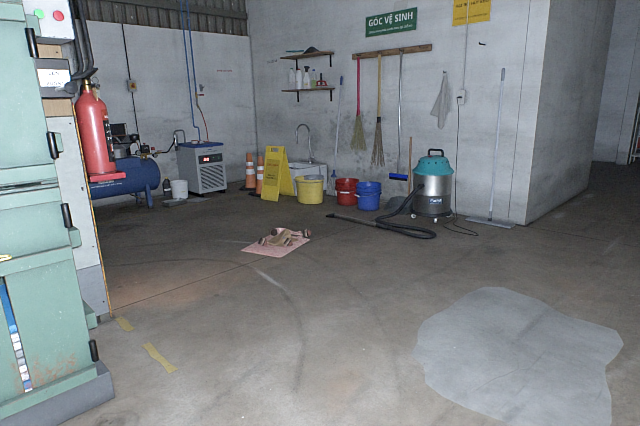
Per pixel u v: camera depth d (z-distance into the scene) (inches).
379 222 145.22
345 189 169.95
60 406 57.35
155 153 176.83
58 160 73.73
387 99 167.66
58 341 55.63
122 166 166.94
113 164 79.54
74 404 58.64
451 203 156.86
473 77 140.97
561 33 131.26
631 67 243.40
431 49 149.29
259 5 211.10
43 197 50.56
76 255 78.56
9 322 54.29
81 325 57.35
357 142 180.28
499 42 132.69
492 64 135.66
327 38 183.49
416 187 142.11
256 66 223.12
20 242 50.63
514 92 132.62
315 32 187.84
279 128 220.18
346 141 188.14
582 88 157.52
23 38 47.37
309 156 203.99
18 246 50.55
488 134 141.35
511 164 137.99
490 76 136.91
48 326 54.45
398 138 164.62
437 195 142.15
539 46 124.78
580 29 143.72
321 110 195.30
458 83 145.14
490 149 141.96
